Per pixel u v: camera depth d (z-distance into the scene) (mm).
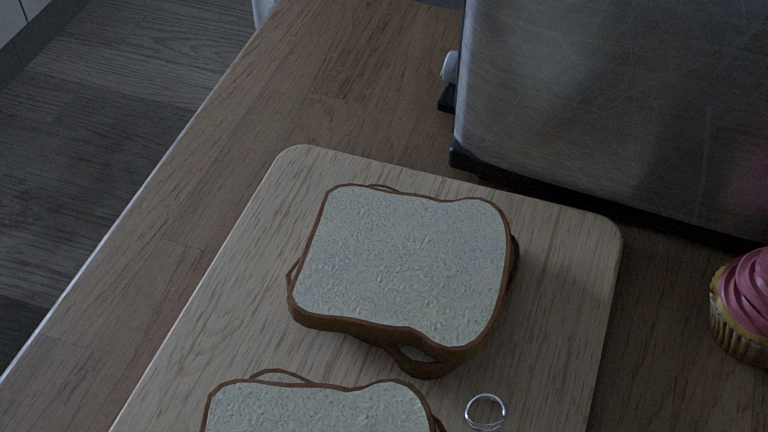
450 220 497
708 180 496
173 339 475
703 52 441
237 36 2198
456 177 582
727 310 470
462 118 554
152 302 514
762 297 452
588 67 475
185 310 488
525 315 484
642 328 499
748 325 461
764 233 507
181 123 1977
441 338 443
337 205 506
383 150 600
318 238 489
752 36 425
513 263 492
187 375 459
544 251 515
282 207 540
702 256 534
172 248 542
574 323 480
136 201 570
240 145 605
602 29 455
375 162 567
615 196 532
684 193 509
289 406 417
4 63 2043
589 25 457
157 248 542
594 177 529
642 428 456
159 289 521
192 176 585
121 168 1881
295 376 443
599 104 489
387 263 476
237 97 640
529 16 469
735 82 446
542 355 466
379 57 670
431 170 587
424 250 482
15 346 1574
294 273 489
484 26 492
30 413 465
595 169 524
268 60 669
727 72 444
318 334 476
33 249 1728
